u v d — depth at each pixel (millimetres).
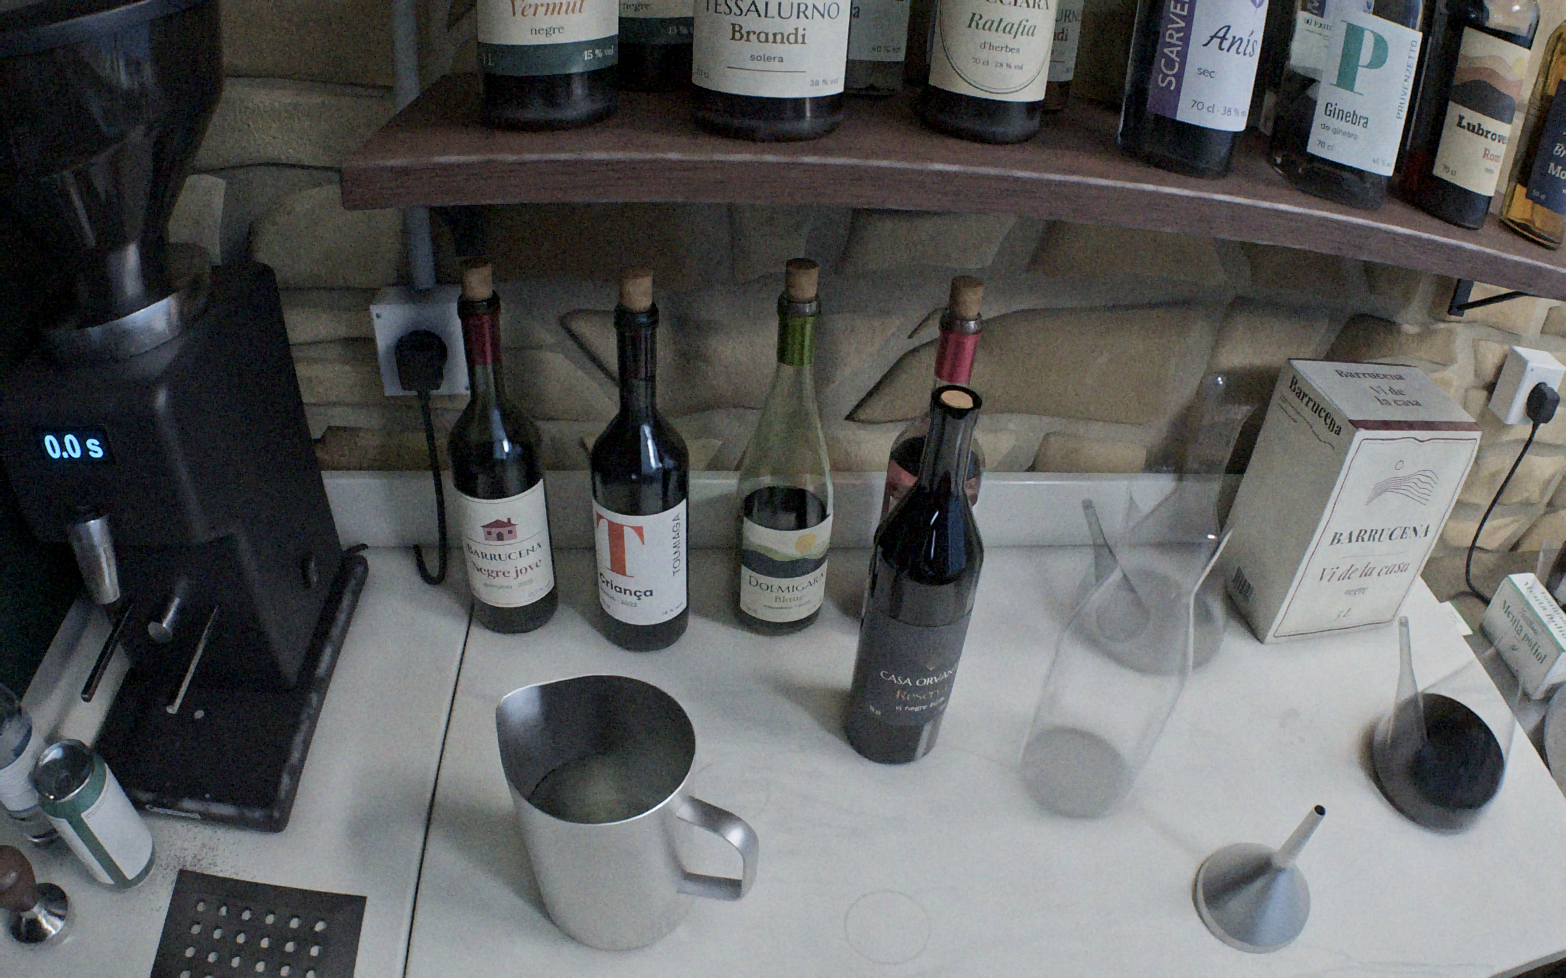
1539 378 848
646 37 555
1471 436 720
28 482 486
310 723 663
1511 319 850
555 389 823
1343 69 483
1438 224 551
